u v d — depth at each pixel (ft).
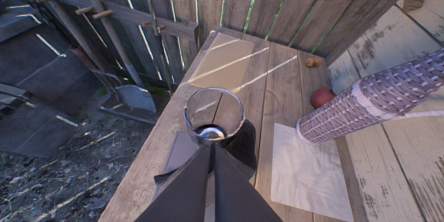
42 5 2.694
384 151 0.971
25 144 2.507
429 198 0.722
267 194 0.922
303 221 0.877
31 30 2.404
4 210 2.422
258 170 0.994
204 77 1.361
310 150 1.150
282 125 1.233
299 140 1.182
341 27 1.878
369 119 0.728
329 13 1.780
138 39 2.863
